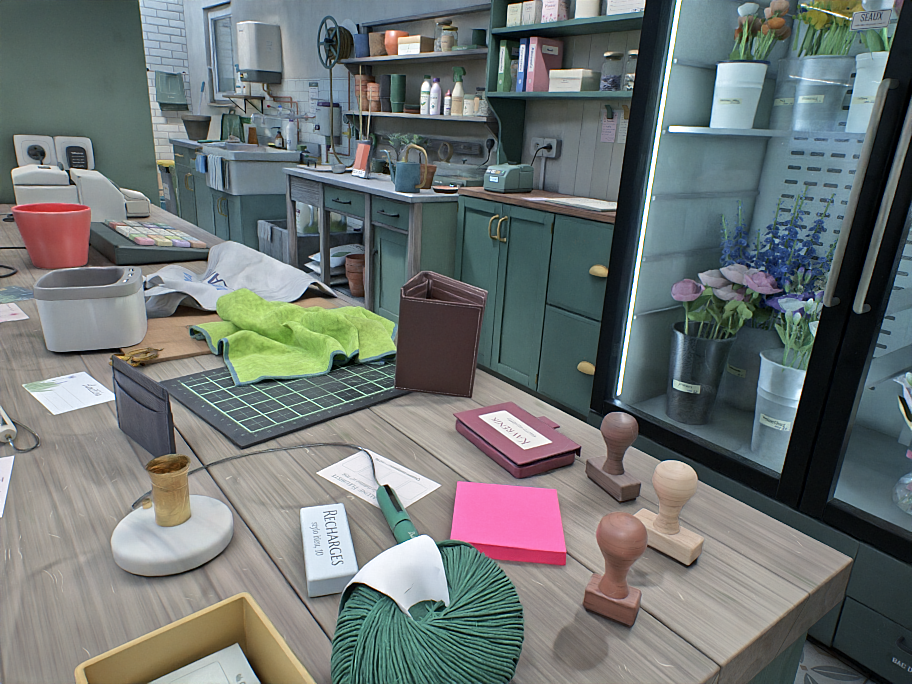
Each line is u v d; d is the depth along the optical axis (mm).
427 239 3062
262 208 4762
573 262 2533
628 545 352
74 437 546
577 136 2886
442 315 640
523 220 2735
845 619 1522
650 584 408
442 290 713
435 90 3433
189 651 306
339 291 3939
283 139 5268
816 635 1583
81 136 1753
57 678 321
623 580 369
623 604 367
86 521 439
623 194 1819
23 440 538
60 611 362
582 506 487
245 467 514
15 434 533
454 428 599
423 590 316
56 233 1048
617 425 484
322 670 332
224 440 554
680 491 414
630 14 2312
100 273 788
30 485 477
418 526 452
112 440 545
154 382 493
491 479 516
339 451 546
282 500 473
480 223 2963
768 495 1634
